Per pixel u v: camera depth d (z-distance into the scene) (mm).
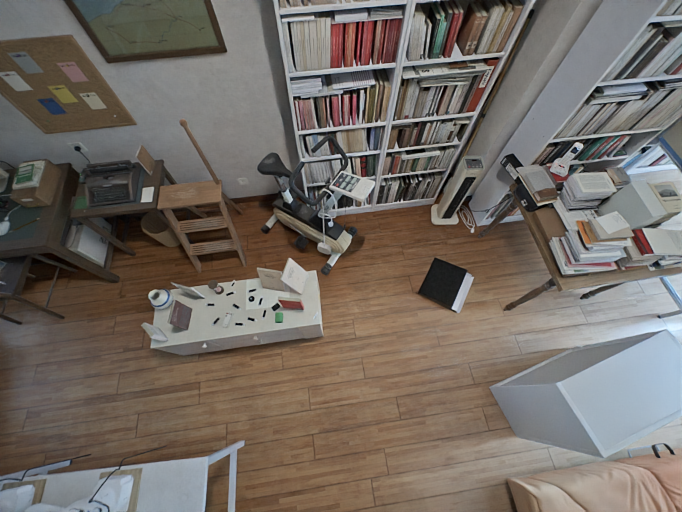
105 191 2145
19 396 2235
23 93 1745
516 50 1915
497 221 2446
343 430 2128
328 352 2353
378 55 1561
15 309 2516
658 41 1386
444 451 2071
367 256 2702
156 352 2362
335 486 1991
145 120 2023
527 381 1972
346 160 1937
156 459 2062
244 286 2083
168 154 2309
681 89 1657
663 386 1541
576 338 2386
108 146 2167
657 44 1389
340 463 2045
